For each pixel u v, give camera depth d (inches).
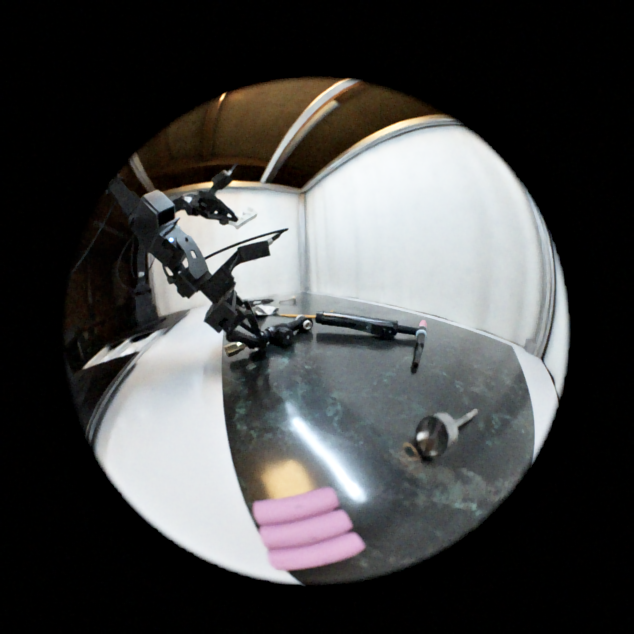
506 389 3.55
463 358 7.43
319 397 6.01
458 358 7.55
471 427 3.00
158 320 16.33
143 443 2.17
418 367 7.39
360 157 17.90
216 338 12.47
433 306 18.74
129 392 4.11
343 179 24.43
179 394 5.37
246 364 8.43
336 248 33.40
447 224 12.53
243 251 6.90
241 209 32.01
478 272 11.02
